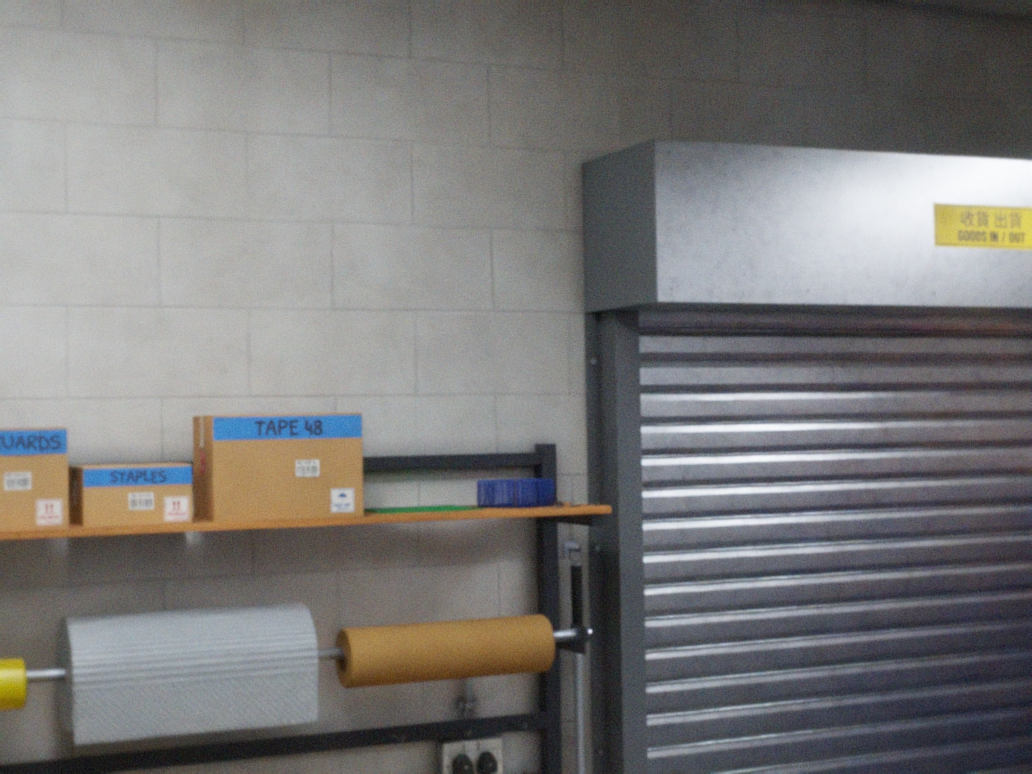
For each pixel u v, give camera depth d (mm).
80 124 3514
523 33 3946
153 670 3243
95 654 3208
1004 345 4491
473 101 3888
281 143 3694
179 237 3594
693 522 4072
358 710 3730
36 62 3480
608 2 4042
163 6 3593
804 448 4211
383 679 3506
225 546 3616
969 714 4379
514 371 3912
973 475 4431
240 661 3315
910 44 4412
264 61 3683
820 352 4245
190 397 3594
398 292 3797
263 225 3671
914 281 3942
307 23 3726
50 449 3214
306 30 3725
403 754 3771
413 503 3798
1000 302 4046
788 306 3893
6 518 3175
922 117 4422
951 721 4353
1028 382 4522
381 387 3774
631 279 3762
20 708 3228
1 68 3450
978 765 4384
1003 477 4471
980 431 4438
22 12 3471
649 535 4017
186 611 3373
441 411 3833
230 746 3560
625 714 3908
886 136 4372
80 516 3268
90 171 3520
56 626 3465
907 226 3938
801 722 4161
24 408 3450
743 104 4193
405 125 3816
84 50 3521
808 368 4229
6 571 3426
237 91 3656
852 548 4250
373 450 3762
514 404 3909
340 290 3740
